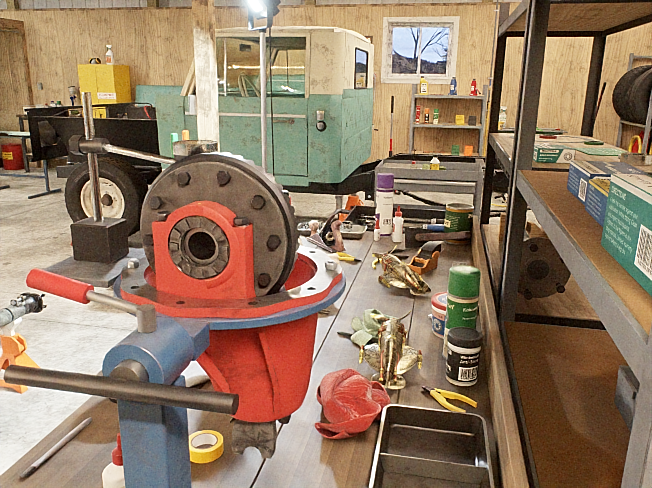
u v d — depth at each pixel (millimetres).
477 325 1397
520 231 1366
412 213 2778
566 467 883
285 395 743
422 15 7639
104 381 499
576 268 680
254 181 652
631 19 1741
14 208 6533
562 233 773
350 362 1204
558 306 1523
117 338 3300
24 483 832
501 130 7331
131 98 8846
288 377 736
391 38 7920
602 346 1293
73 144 782
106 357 526
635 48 7210
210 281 656
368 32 7843
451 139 7985
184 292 669
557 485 843
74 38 8784
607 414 1026
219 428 969
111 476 725
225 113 4359
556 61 7441
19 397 2678
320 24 7950
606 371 1181
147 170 5230
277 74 8082
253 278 674
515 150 1365
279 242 659
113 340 3275
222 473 859
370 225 2584
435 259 1811
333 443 934
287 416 843
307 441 938
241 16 8153
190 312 626
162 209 686
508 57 7551
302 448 920
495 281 1709
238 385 728
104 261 807
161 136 4545
